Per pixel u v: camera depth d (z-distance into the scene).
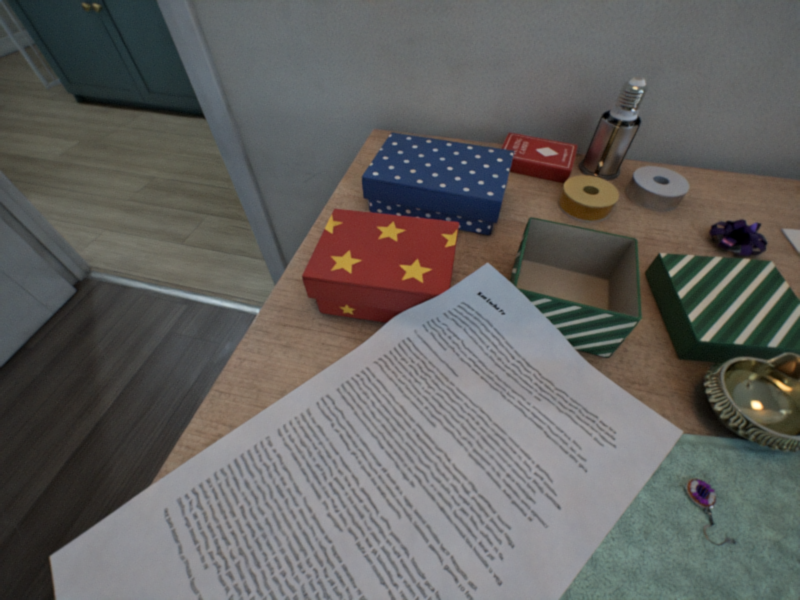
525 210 0.439
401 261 0.312
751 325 0.300
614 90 0.466
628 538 0.230
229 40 0.538
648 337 0.327
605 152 0.458
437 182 0.391
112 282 1.367
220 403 0.292
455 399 0.289
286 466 0.262
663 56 0.429
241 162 0.686
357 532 0.236
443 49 0.479
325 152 0.641
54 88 2.447
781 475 0.252
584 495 0.245
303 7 0.483
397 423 0.280
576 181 0.437
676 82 0.444
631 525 0.235
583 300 0.350
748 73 0.421
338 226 0.340
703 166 0.506
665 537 0.230
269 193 0.746
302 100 0.580
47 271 1.230
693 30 0.406
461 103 0.524
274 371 0.309
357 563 0.226
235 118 0.634
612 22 0.418
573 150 0.485
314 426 0.279
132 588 0.220
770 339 0.291
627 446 0.264
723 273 0.335
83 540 0.237
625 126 0.430
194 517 0.243
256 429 0.278
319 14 0.485
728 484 0.249
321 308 0.338
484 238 0.409
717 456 0.260
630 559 0.224
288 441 0.272
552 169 0.464
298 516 0.242
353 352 0.319
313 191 0.713
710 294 0.320
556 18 0.427
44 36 2.009
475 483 0.250
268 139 0.650
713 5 0.387
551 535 0.231
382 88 0.535
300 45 0.519
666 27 0.409
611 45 0.433
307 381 0.302
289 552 0.230
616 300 0.329
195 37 0.534
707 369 0.307
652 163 0.499
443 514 0.240
